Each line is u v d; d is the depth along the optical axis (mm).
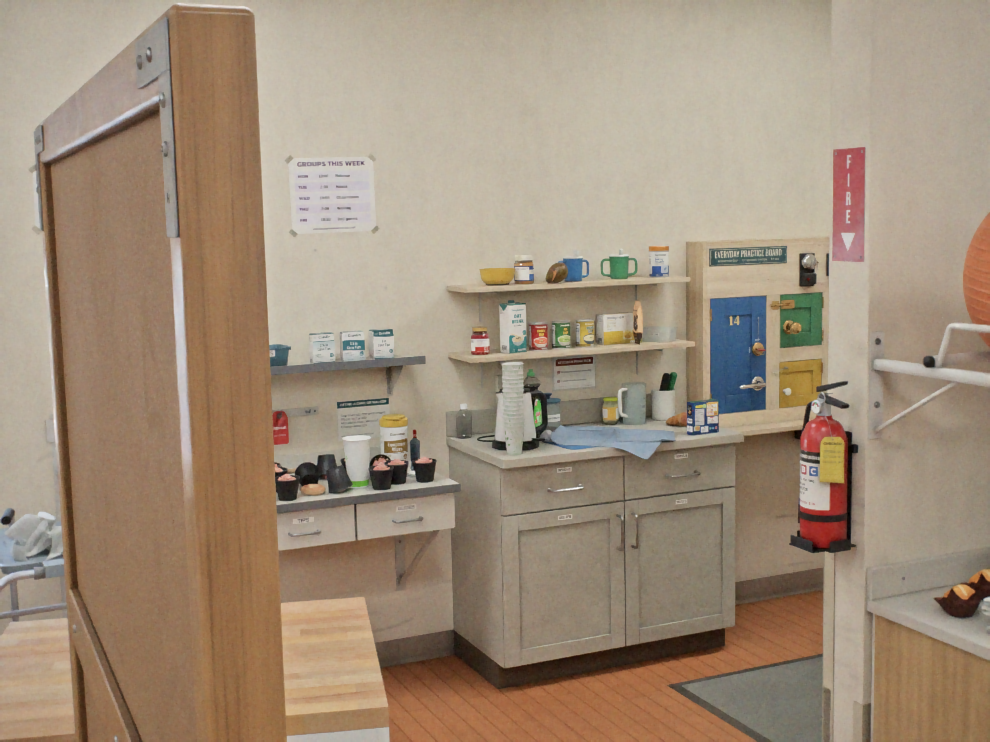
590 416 5242
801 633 5259
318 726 2175
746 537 5658
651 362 5359
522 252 5057
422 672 4911
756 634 5259
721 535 4986
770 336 5441
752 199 5486
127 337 668
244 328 475
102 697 846
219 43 461
